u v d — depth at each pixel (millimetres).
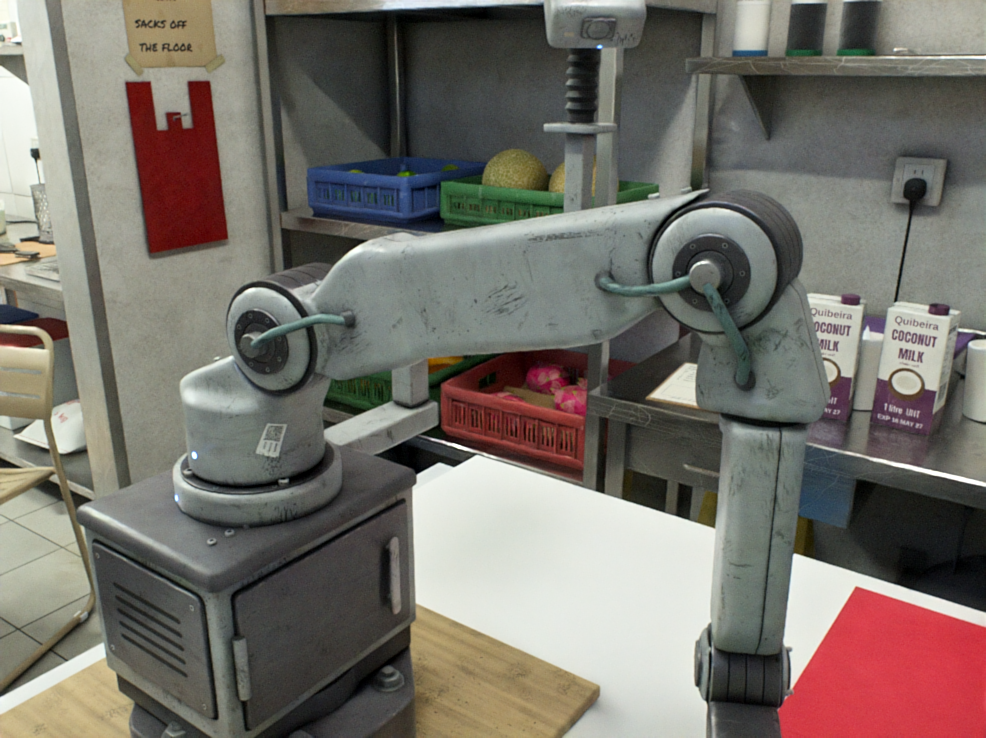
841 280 1826
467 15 2039
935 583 1630
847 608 926
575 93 924
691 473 1558
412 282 529
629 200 1761
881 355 1419
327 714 688
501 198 1802
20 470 2277
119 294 1817
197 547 596
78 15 1638
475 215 1862
